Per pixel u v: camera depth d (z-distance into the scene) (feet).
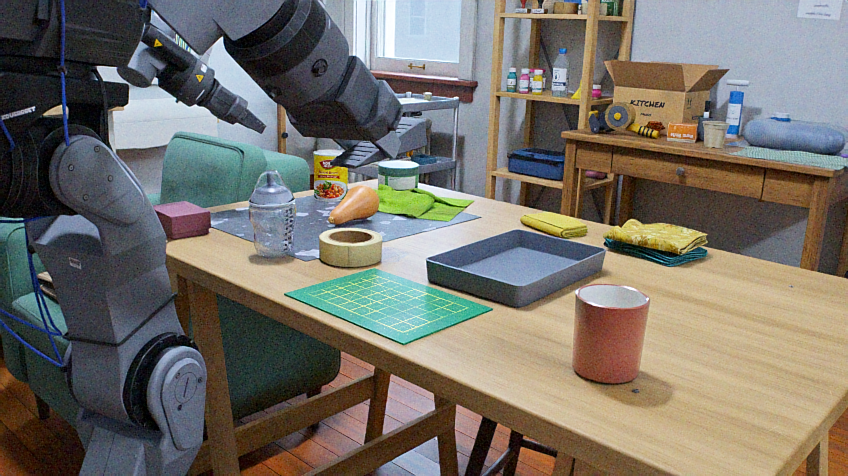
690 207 10.528
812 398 2.691
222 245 4.294
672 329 3.288
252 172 6.402
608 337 2.692
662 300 3.641
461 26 12.657
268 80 2.106
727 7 9.705
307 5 2.032
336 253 3.963
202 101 4.785
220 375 4.510
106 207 3.014
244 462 6.491
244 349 6.109
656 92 9.489
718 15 9.802
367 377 6.429
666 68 9.193
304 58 2.066
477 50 12.594
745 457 2.301
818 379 2.843
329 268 3.956
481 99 12.716
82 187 2.896
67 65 2.872
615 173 9.216
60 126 2.889
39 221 3.318
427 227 4.801
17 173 2.737
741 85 9.355
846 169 7.788
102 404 3.481
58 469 6.277
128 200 3.112
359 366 8.395
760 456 2.308
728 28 9.744
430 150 13.714
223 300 5.852
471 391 2.722
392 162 5.977
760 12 9.438
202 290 4.395
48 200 2.880
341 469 5.202
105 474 3.580
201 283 3.922
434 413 5.867
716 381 2.805
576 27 11.257
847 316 3.502
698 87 9.376
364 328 3.188
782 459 2.295
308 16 2.025
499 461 5.661
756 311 3.533
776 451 2.338
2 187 2.715
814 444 2.531
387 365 3.015
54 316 5.919
